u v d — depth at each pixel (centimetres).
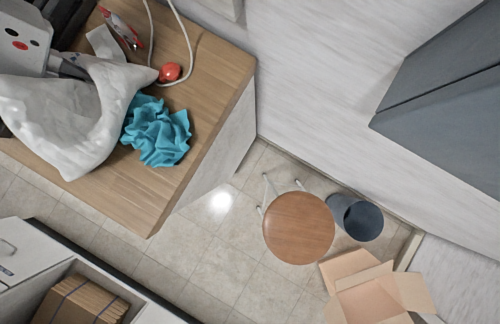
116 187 28.1
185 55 29.0
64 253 101.0
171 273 115.1
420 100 11.2
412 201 62.0
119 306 98.7
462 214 47.1
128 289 103.4
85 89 22.6
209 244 115.9
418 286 83.2
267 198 116.9
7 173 118.8
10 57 15.9
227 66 28.9
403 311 87.3
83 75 22.4
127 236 116.4
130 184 28.1
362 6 14.8
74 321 89.6
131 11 29.4
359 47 18.4
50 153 19.0
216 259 115.3
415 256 106.0
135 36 28.0
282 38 23.2
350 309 97.5
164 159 27.7
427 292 81.8
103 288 102.9
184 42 29.1
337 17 16.8
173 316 101.6
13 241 92.9
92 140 21.2
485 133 9.8
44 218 117.2
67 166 21.1
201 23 30.3
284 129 66.0
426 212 65.5
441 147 13.0
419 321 95.0
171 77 27.7
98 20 29.4
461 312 77.4
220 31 29.5
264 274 114.7
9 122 16.3
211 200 117.1
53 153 19.1
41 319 89.8
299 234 55.0
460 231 64.2
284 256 54.7
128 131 22.6
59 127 19.3
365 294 103.0
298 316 113.4
